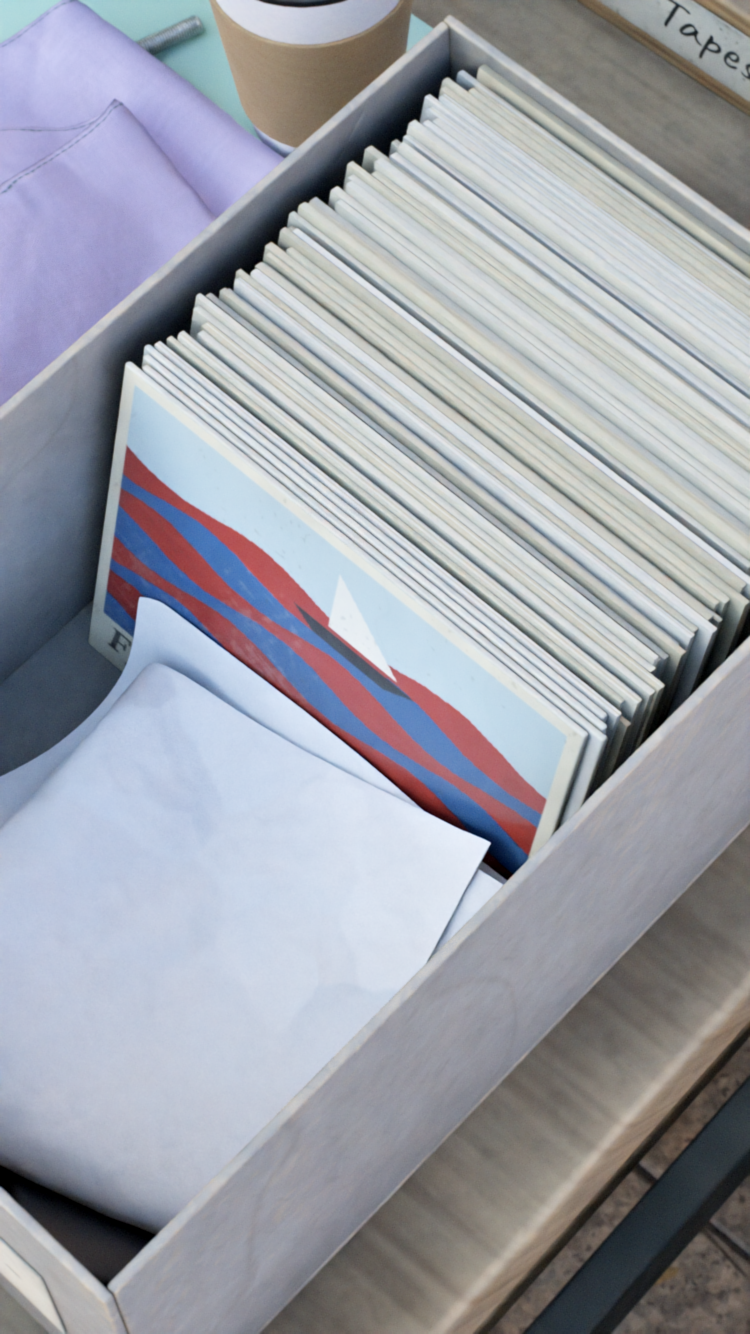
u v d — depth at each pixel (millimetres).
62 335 915
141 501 846
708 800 824
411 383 814
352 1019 803
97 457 858
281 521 806
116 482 849
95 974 818
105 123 954
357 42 913
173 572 852
